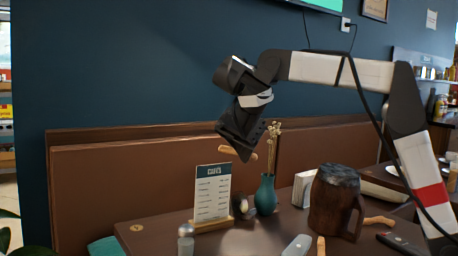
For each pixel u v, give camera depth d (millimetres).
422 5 2510
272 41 1615
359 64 546
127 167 1171
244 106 641
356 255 732
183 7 1302
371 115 550
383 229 868
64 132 1073
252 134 685
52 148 1024
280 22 1624
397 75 508
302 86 1804
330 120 1928
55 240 1076
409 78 501
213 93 1464
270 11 1573
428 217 520
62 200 1051
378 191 1826
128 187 1185
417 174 535
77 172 1066
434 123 2082
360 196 790
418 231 859
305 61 575
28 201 1086
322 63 569
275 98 1697
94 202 1119
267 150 1574
